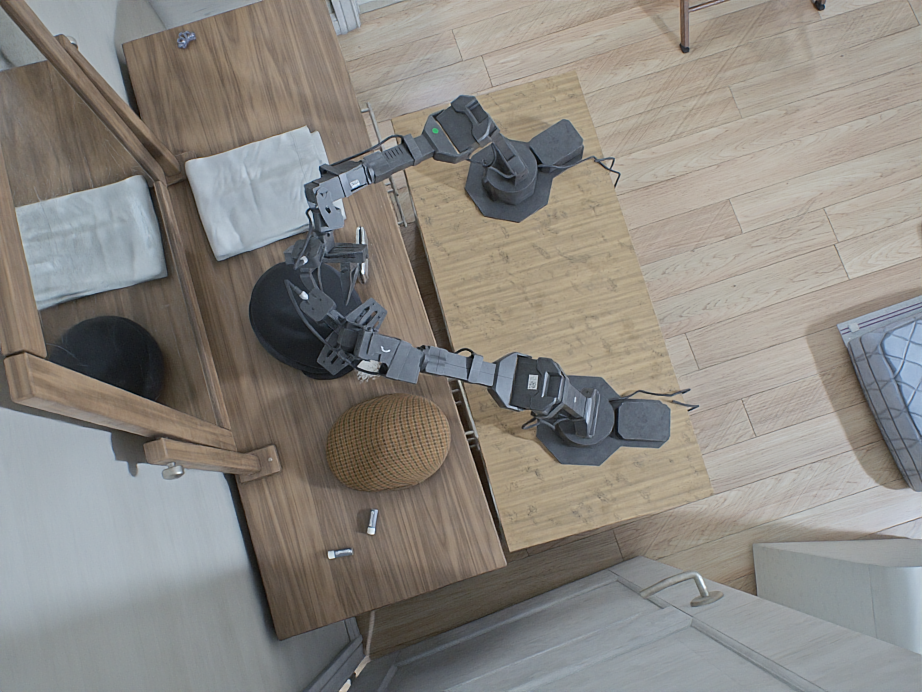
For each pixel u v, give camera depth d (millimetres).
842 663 910
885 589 1572
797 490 2420
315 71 1788
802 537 2394
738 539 2399
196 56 1805
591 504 1748
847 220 2575
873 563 1638
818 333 2509
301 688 1685
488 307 1838
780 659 1003
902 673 819
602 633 1538
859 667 879
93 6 1767
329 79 1783
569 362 1808
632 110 2670
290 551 1592
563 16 2743
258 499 1614
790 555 2047
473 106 1480
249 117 1772
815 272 2547
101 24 1784
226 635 1361
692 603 1468
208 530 1436
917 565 1566
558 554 2408
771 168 2616
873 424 2451
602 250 1855
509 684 1419
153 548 1184
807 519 2404
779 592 2134
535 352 1815
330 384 1653
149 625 1093
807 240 2567
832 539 2390
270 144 1740
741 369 2495
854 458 2433
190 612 1243
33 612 842
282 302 1558
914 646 1513
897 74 2664
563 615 1902
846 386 2475
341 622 2250
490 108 1931
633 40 2718
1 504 847
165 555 1218
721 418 2469
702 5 2605
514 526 1744
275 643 1609
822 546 2167
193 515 1387
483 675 1591
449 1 2767
